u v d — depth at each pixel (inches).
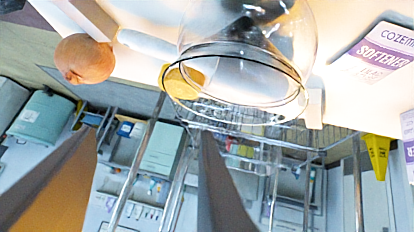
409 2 7.28
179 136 144.19
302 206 136.02
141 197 148.73
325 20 8.63
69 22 12.73
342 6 7.94
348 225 120.00
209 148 2.25
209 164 2.04
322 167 145.26
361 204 28.77
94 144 2.44
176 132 145.32
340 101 13.61
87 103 163.84
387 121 14.48
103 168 149.59
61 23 13.01
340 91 12.66
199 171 2.46
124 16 11.15
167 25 11.01
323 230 142.84
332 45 9.70
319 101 12.48
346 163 135.13
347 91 12.51
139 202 145.03
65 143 2.07
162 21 10.84
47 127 142.80
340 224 128.49
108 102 149.26
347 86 12.09
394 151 98.57
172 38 11.86
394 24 8.11
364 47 8.92
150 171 134.16
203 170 2.03
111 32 11.53
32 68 124.78
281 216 145.80
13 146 161.59
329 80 11.98
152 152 139.18
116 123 167.43
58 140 164.28
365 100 12.90
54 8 11.89
